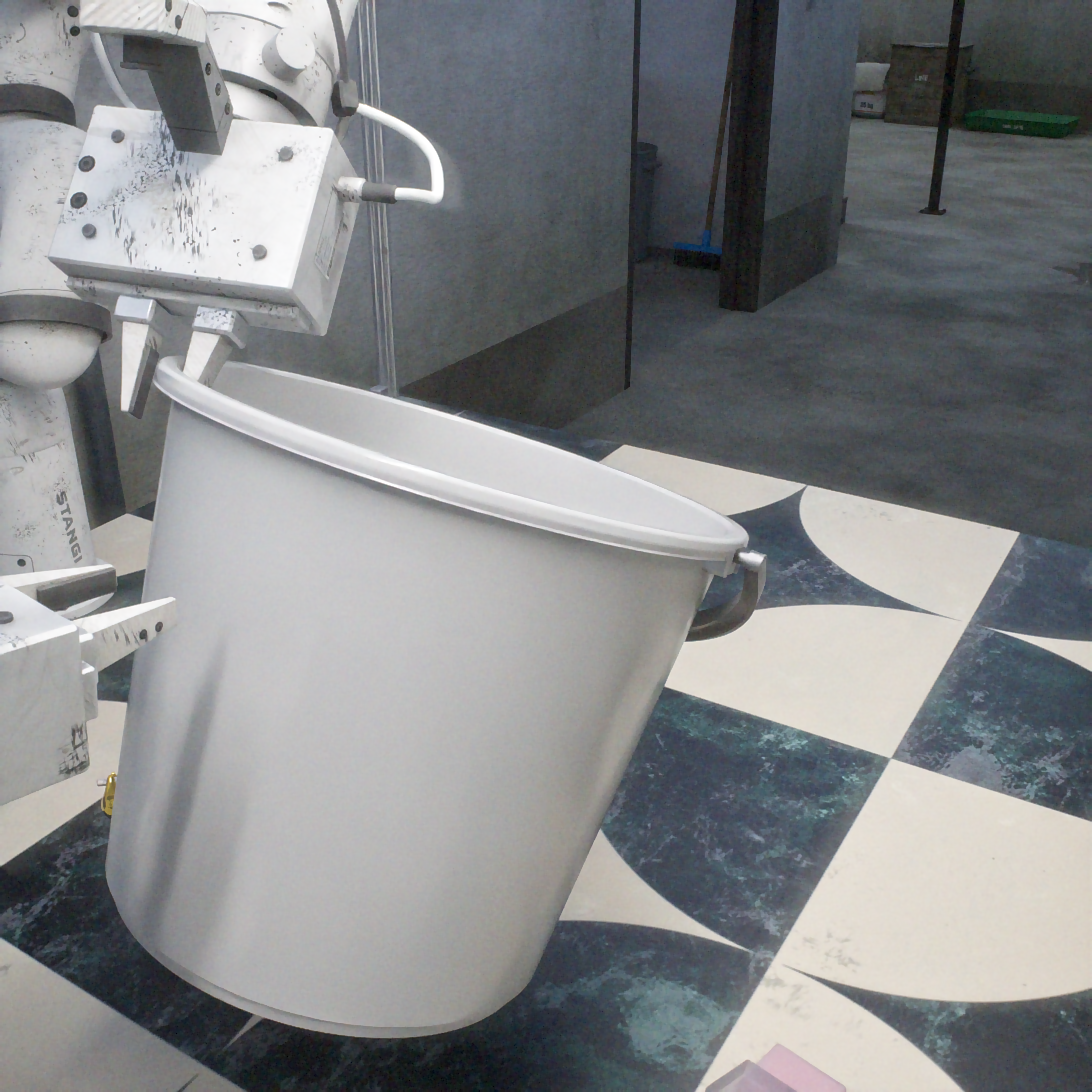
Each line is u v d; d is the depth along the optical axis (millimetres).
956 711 918
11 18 886
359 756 456
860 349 4276
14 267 863
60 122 928
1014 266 5429
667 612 493
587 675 473
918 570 1127
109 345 2082
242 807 469
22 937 705
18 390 978
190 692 476
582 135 3281
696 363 4126
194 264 507
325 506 436
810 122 4759
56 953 694
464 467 687
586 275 3485
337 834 464
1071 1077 614
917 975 680
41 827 795
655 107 5463
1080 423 3615
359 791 459
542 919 533
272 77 520
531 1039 641
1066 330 4509
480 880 488
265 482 445
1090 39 9471
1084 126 9745
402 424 678
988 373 4040
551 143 3156
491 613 444
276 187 510
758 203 4514
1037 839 784
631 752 539
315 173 509
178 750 483
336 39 543
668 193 5596
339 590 441
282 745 459
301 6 530
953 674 965
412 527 432
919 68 9743
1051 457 3370
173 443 492
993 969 683
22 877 751
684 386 3910
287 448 429
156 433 2223
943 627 1032
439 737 456
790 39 4387
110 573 445
